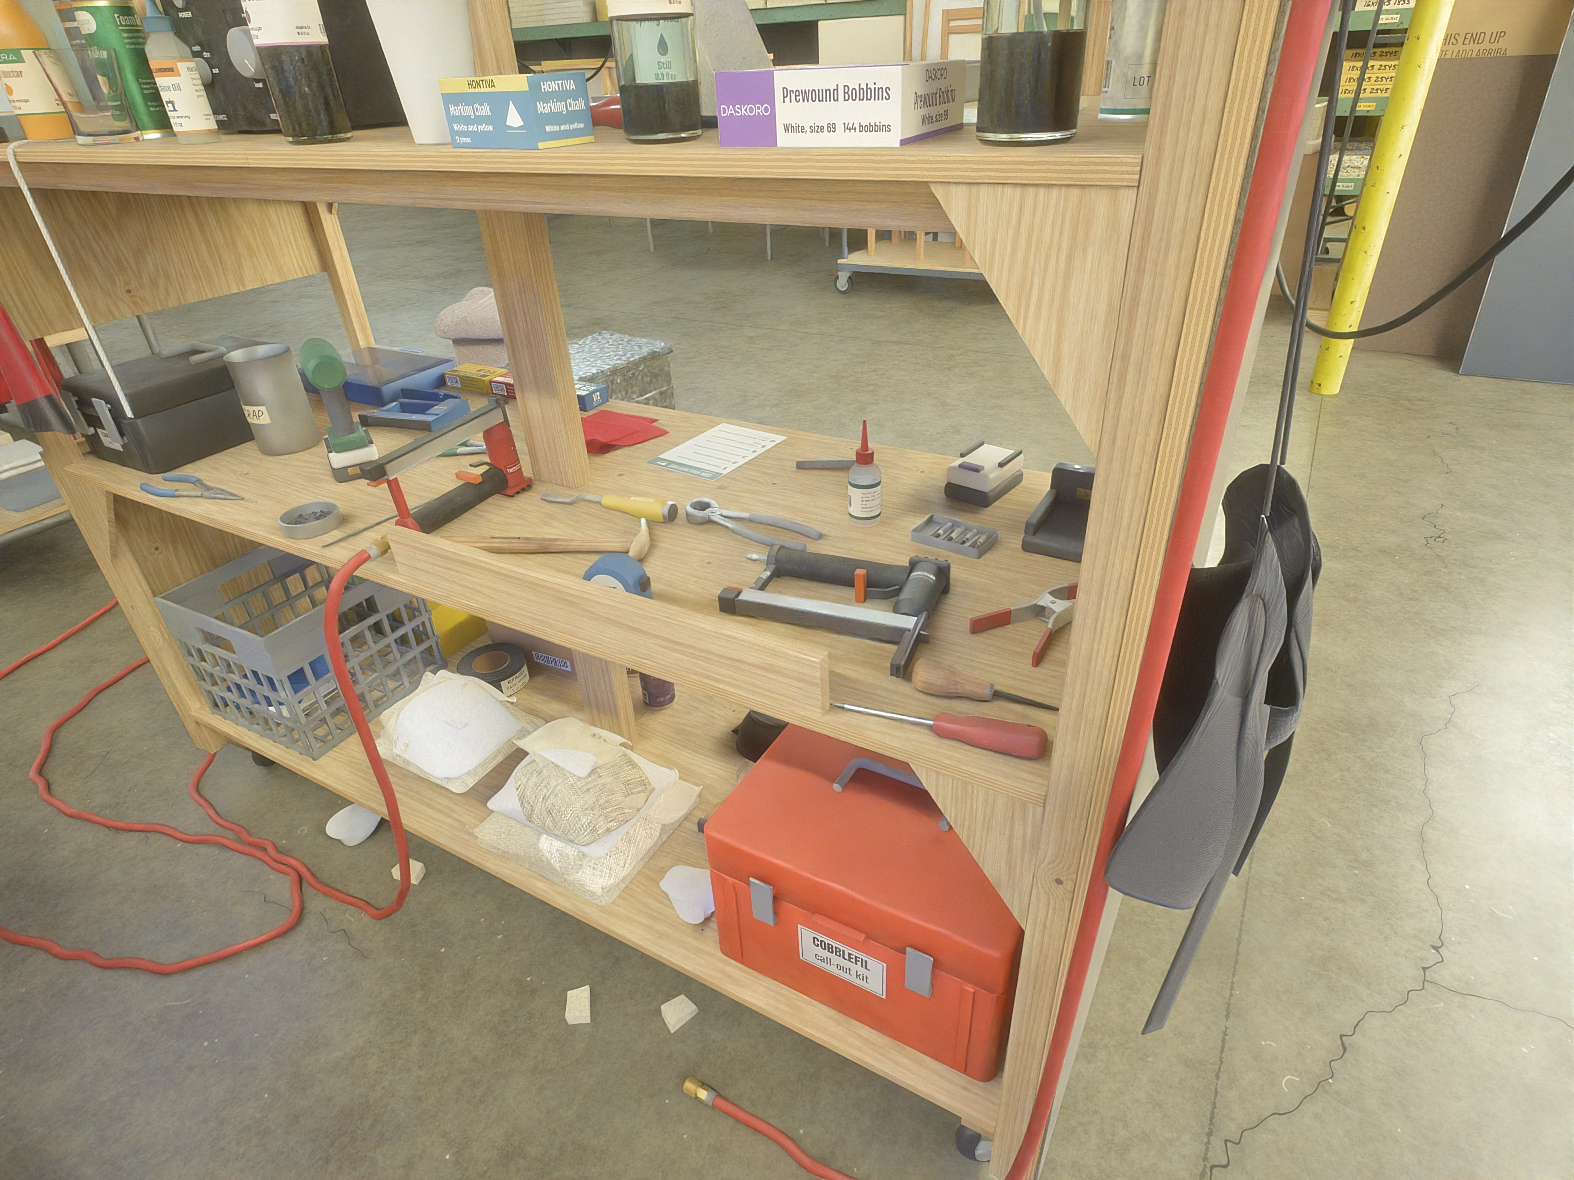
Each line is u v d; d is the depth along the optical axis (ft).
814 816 3.690
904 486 4.220
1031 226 1.755
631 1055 4.437
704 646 2.889
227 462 4.864
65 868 5.667
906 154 1.800
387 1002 4.749
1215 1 1.443
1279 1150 3.932
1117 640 2.105
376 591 5.490
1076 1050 3.953
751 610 3.233
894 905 3.289
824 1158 3.984
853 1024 3.771
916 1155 3.978
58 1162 4.112
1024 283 1.815
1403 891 5.079
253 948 5.082
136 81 3.543
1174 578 1.782
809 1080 4.290
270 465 4.799
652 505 3.945
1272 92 1.345
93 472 4.822
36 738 6.821
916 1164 3.946
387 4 2.385
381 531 4.045
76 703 7.189
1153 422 1.818
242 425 5.059
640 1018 4.606
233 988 4.863
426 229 28.259
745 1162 3.984
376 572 3.713
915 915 3.247
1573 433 10.551
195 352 5.144
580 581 3.121
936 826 3.614
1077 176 1.662
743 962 4.009
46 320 4.799
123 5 3.448
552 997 4.732
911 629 3.021
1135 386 1.801
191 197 5.272
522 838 4.527
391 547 3.571
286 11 2.663
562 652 5.964
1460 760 5.960
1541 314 11.904
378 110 3.514
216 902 5.379
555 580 3.134
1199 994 4.587
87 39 3.457
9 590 8.875
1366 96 21.791
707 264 21.490
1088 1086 4.208
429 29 2.427
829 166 1.892
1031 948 2.793
